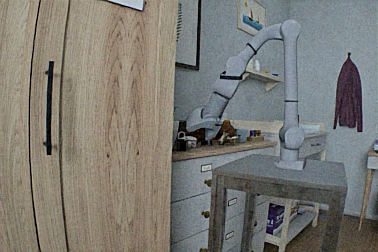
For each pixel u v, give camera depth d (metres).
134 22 0.685
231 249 1.324
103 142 0.648
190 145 1.089
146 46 0.723
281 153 0.817
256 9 2.237
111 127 0.662
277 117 2.661
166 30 0.761
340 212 0.575
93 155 0.629
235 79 0.808
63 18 0.531
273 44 2.524
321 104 2.641
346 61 2.377
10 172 0.470
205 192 1.124
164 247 0.813
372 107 2.243
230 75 0.808
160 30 0.744
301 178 0.659
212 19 1.813
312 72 2.701
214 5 1.820
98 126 0.635
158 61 0.749
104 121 0.646
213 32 1.830
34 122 0.508
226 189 0.772
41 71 0.510
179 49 1.588
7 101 0.459
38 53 0.500
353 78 2.326
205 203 1.129
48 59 0.519
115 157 0.676
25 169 0.496
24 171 0.494
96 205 0.639
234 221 1.316
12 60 0.459
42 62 0.509
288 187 0.651
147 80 0.736
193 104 1.729
